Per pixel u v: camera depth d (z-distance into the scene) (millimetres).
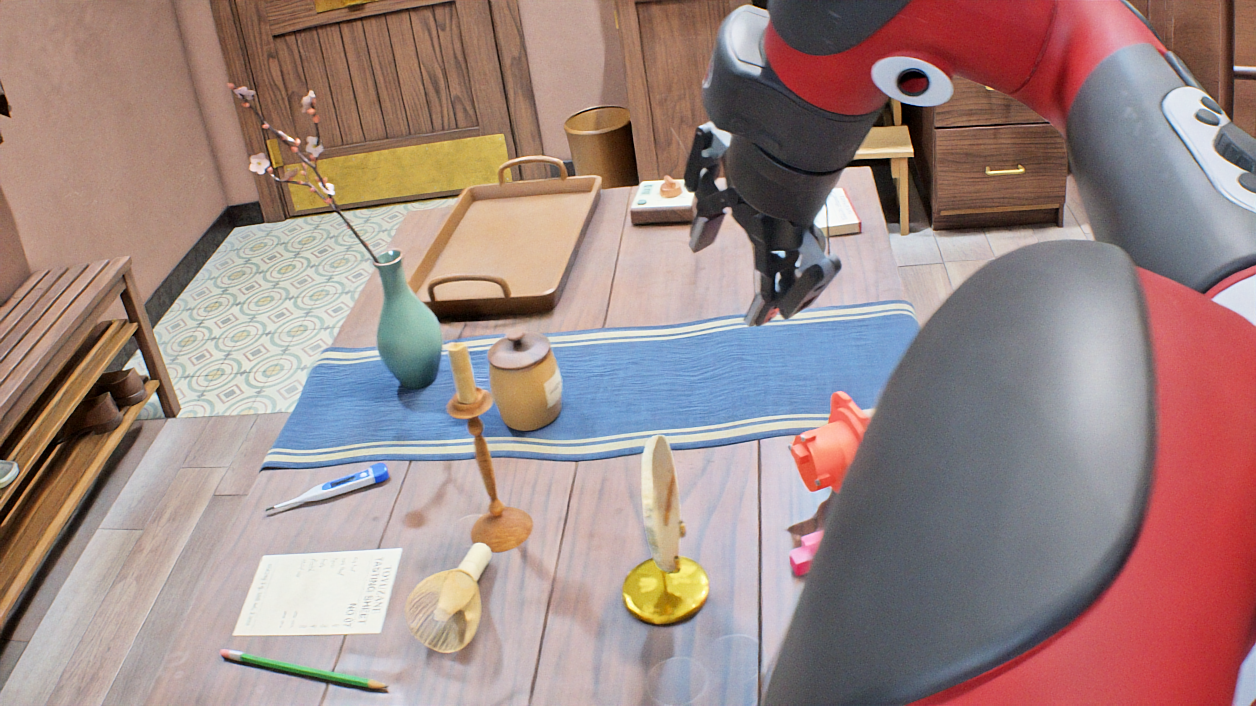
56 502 2225
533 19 3258
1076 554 137
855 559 171
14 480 2010
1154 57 431
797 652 173
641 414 1077
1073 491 144
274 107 3508
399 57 3384
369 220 3574
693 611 834
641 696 773
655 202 1433
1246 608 138
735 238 1367
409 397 1173
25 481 2320
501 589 896
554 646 830
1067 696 126
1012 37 503
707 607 840
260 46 3396
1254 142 356
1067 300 177
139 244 3125
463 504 1001
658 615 833
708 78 618
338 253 3389
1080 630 131
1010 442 158
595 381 1140
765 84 583
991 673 134
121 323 2562
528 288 1330
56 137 2684
